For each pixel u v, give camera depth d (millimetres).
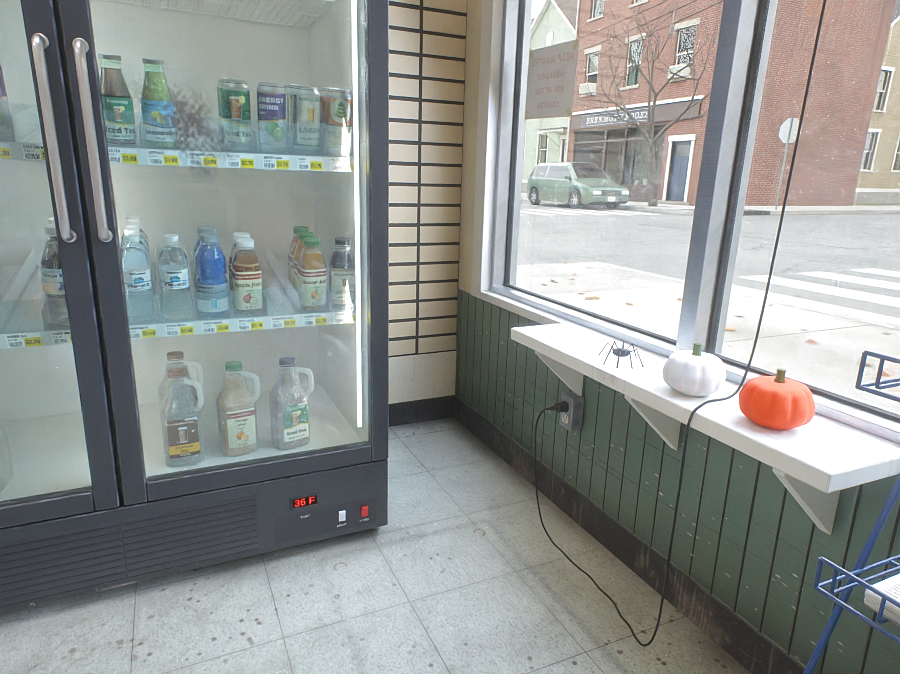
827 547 1150
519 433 2156
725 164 1342
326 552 1690
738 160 1345
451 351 2576
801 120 1123
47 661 1307
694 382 1194
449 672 1299
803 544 1194
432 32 2211
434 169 2342
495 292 2290
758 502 1278
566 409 1766
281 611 1463
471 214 2349
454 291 2511
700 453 1408
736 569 1346
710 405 1187
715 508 1383
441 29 2221
